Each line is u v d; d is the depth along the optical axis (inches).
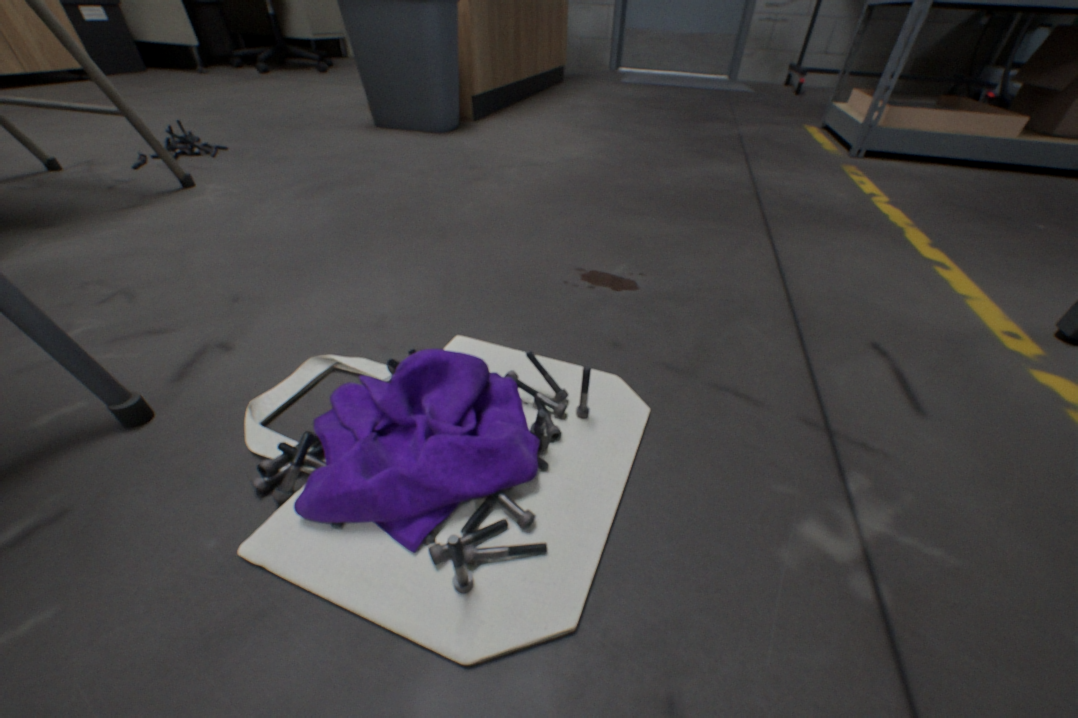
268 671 12.24
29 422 18.75
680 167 55.01
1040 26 107.91
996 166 62.91
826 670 12.86
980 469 19.05
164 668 12.19
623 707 11.96
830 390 22.72
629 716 11.81
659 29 135.78
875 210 45.41
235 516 15.81
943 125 59.86
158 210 37.13
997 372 24.57
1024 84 66.88
